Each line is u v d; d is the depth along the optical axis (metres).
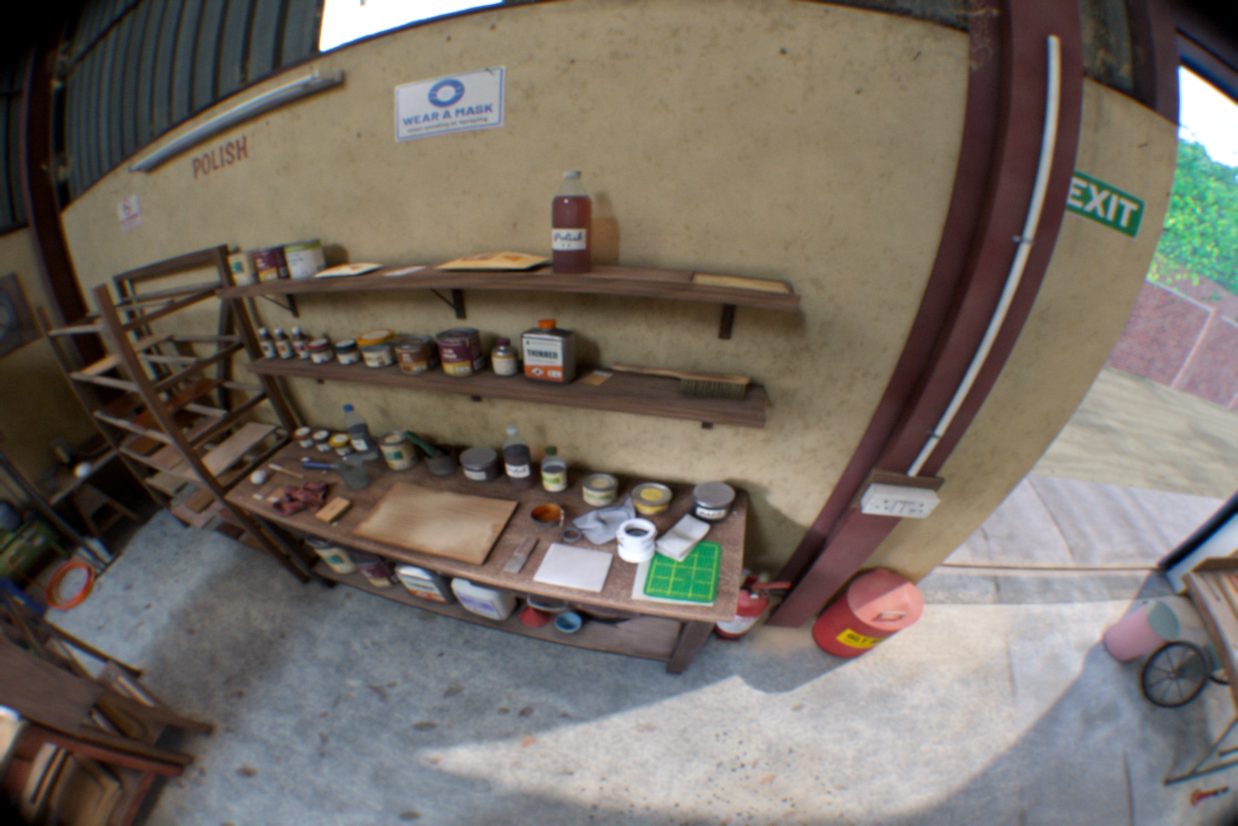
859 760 1.072
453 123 0.753
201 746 0.804
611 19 0.524
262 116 0.717
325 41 0.595
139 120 0.702
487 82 0.668
